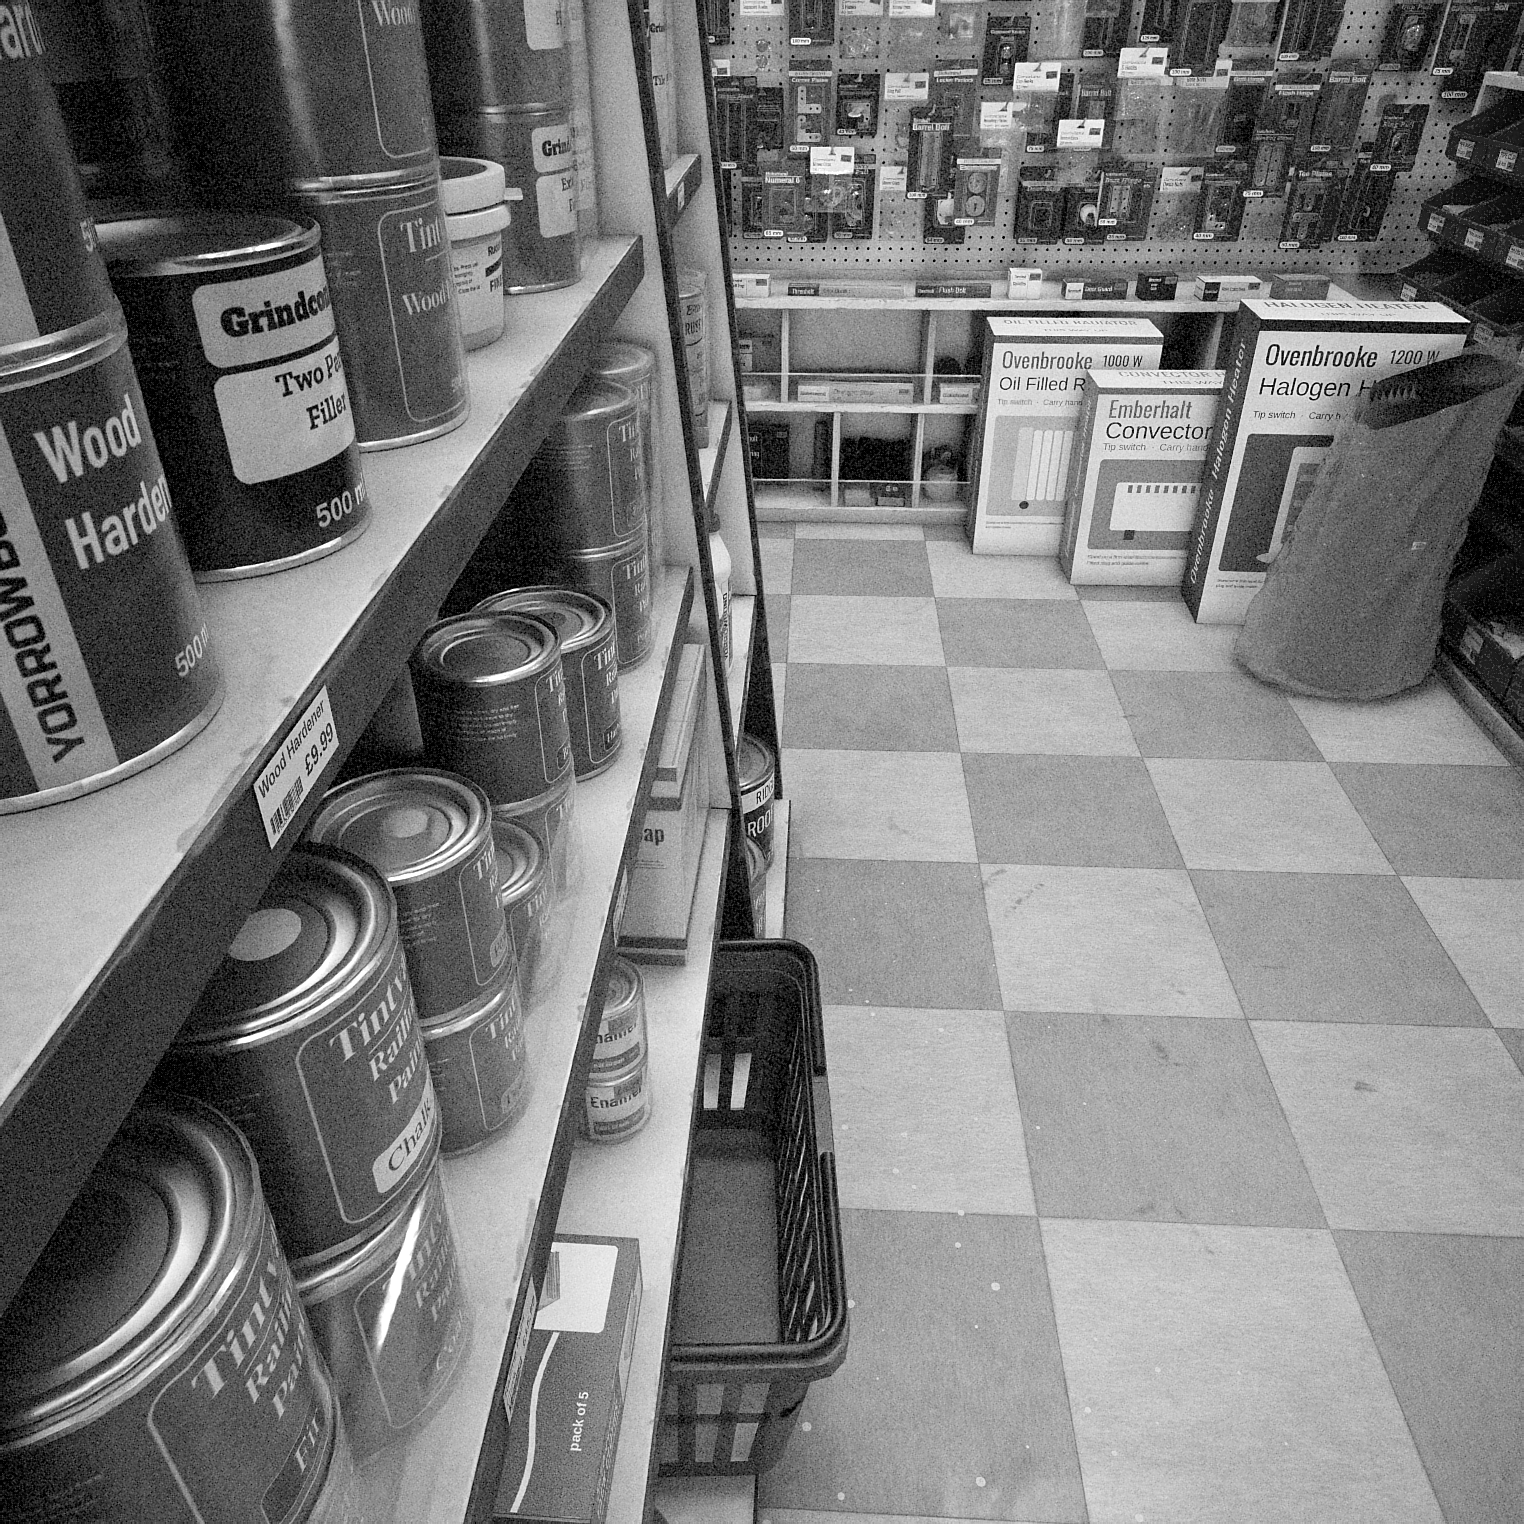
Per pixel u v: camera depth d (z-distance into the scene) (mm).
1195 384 2352
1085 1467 1052
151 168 480
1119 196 2493
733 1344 827
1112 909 1678
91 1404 239
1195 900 1694
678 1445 938
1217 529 2305
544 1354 671
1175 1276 1205
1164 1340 1149
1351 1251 1228
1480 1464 1053
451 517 452
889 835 1824
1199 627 2400
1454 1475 1045
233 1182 285
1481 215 2247
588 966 629
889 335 2818
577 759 764
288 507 390
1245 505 2274
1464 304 2309
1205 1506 1025
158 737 299
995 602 2499
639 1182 826
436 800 499
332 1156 357
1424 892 1707
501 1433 442
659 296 934
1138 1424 1083
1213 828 1836
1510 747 2005
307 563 402
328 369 391
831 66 2497
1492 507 2168
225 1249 270
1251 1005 1521
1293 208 2533
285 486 386
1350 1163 1319
